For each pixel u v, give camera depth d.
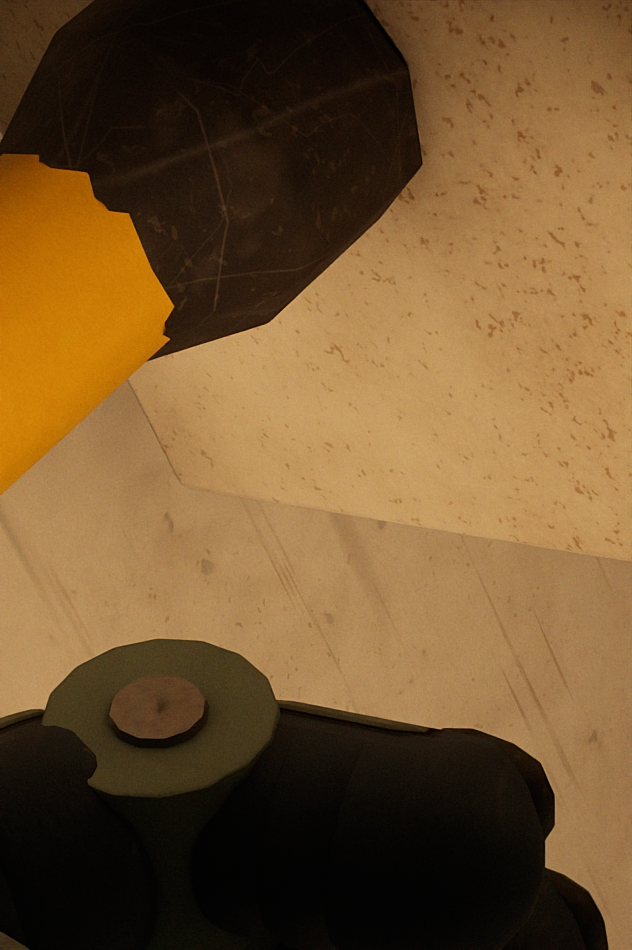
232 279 0.366
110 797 0.134
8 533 0.497
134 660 0.141
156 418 0.484
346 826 0.133
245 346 0.451
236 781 0.134
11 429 0.346
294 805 0.133
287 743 0.136
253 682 0.139
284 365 0.447
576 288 0.385
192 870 0.136
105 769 0.135
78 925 0.133
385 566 0.563
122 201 0.356
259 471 0.473
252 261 0.366
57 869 0.132
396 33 0.376
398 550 0.566
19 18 0.433
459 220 0.393
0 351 0.344
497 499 0.431
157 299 0.360
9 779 0.134
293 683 0.549
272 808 0.134
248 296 0.369
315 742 0.136
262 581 0.541
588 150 0.365
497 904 0.132
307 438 0.456
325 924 0.134
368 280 0.417
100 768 0.135
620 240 0.373
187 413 0.476
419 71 0.378
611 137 0.361
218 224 0.359
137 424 0.514
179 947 0.139
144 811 0.134
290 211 0.364
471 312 0.405
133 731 0.136
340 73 0.368
